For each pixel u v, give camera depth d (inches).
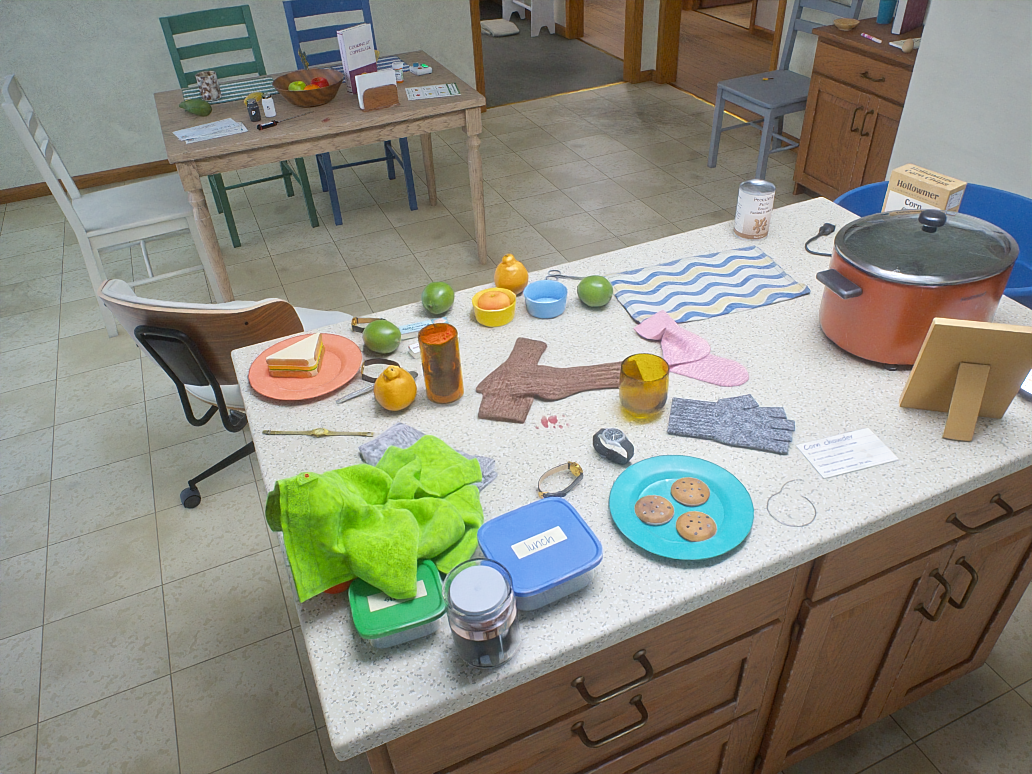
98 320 130.67
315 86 120.06
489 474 46.22
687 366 53.89
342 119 116.26
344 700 35.48
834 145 141.54
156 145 176.71
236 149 110.79
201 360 76.18
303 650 79.08
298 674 76.96
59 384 116.83
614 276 63.78
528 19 279.14
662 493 44.55
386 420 50.92
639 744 49.72
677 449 47.59
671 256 66.40
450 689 35.68
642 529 42.08
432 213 157.53
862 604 51.85
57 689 76.78
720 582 39.80
